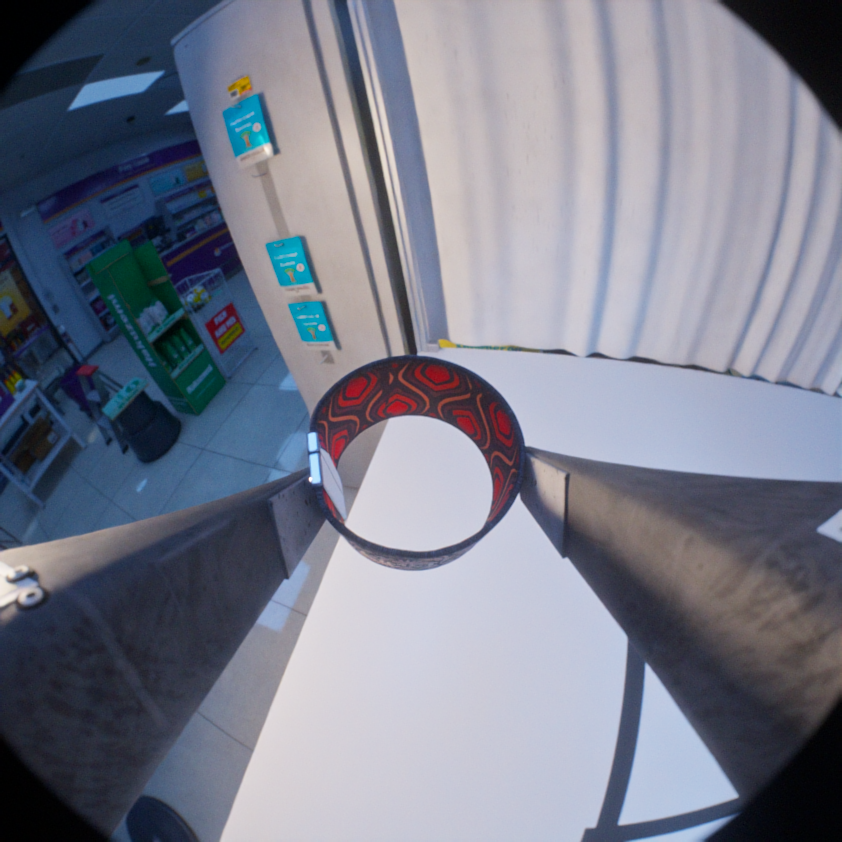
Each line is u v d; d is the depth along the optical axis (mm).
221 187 579
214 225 3863
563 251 440
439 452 455
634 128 267
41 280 2797
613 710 193
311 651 290
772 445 326
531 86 276
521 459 93
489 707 228
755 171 211
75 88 1035
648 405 442
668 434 397
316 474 89
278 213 609
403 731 222
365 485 436
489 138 348
